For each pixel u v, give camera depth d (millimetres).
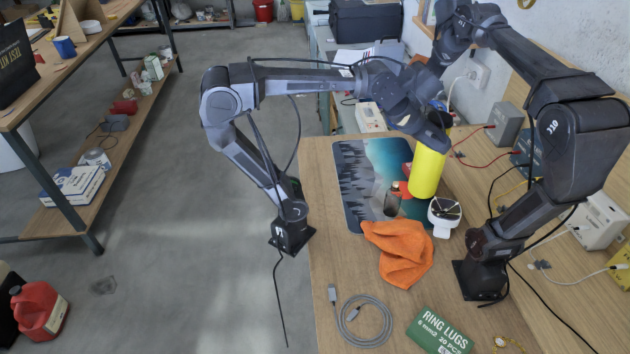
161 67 2936
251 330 1479
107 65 3716
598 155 399
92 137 2293
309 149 1060
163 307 1569
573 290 668
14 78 1350
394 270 716
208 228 1922
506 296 675
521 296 662
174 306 1572
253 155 603
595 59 763
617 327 610
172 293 1622
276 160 2372
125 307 1573
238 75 510
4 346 1414
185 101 3048
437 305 666
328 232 810
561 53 856
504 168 951
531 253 736
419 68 582
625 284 655
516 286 678
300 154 1042
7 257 1802
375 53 1454
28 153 1352
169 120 2810
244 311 1546
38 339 1439
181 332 1479
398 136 1098
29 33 1999
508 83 1015
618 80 713
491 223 578
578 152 392
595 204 703
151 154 2463
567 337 600
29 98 1372
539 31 923
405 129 661
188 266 1735
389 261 721
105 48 4112
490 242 575
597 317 626
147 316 1538
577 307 641
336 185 933
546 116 419
